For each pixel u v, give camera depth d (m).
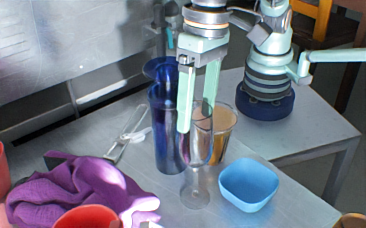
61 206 0.647
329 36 2.091
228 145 0.815
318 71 2.646
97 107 1.179
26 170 0.763
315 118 1.053
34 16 0.745
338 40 2.165
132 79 1.043
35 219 0.611
